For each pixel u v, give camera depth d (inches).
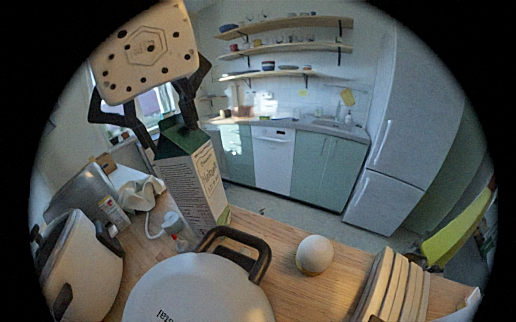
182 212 9.08
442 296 5.46
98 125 27.16
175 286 5.19
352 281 8.31
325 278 8.71
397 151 28.43
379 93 27.77
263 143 50.82
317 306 7.48
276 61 42.38
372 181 38.29
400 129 24.45
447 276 29.95
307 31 28.20
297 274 9.09
